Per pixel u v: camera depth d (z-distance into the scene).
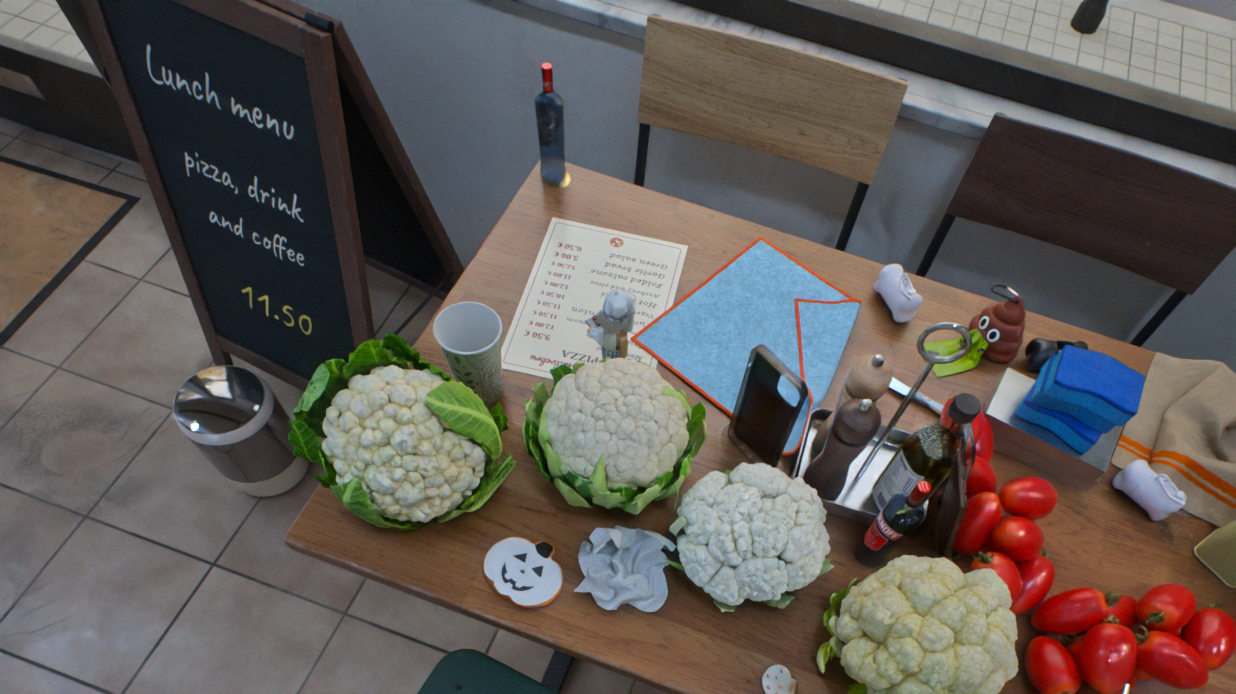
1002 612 0.664
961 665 0.640
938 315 1.006
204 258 1.409
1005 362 0.968
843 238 1.367
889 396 0.939
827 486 0.829
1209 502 0.895
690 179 1.483
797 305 0.986
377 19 1.415
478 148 1.597
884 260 1.492
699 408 0.819
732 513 0.729
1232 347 1.395
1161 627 0.751
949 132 1.234
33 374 1.731
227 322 1.523
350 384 0.706
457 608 0.779
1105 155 1.124
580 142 1.497
